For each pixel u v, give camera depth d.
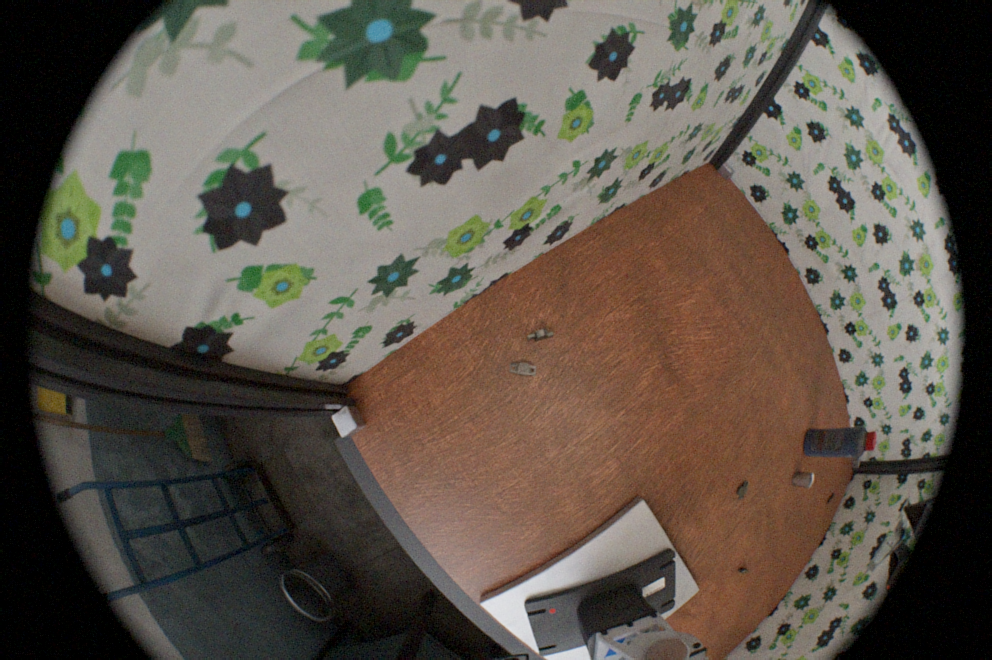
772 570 0.210
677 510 0.275
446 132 0.119
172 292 0.070
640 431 0.305
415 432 0.310
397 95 0.084
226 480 0.793
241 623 0.306
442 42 0.069
